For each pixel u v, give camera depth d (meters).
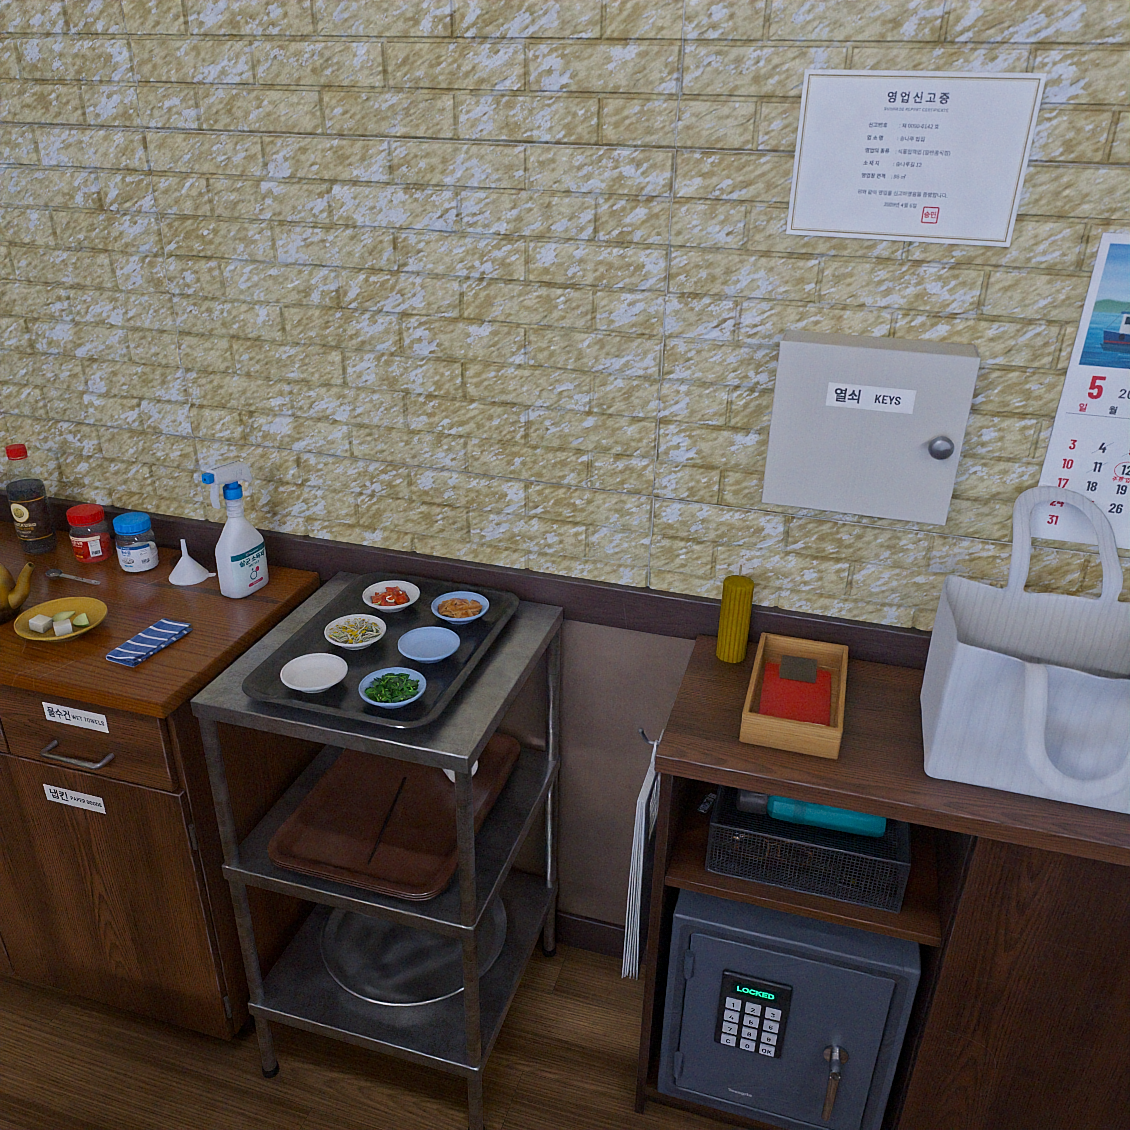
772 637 1.573
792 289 1.410
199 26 1.493
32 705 1.554
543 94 1.400
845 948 1.476
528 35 1.367
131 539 1.963
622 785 1.898
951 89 1.244
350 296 1.616
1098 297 1.297
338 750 1.873
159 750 1.513
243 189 1.588
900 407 1.358
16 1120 1.739
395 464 1.740
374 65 1.443
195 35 1.508
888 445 1.386
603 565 1.701
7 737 1.608
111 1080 1.812
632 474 1.608
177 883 1.647
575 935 2.099
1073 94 1.214
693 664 1.582
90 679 1.505
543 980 2.037
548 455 1.637
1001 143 1.254
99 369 1.828
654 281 1.462
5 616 1.645
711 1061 1.654
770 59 1.293
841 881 1.466
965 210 1.298
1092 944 1.314
